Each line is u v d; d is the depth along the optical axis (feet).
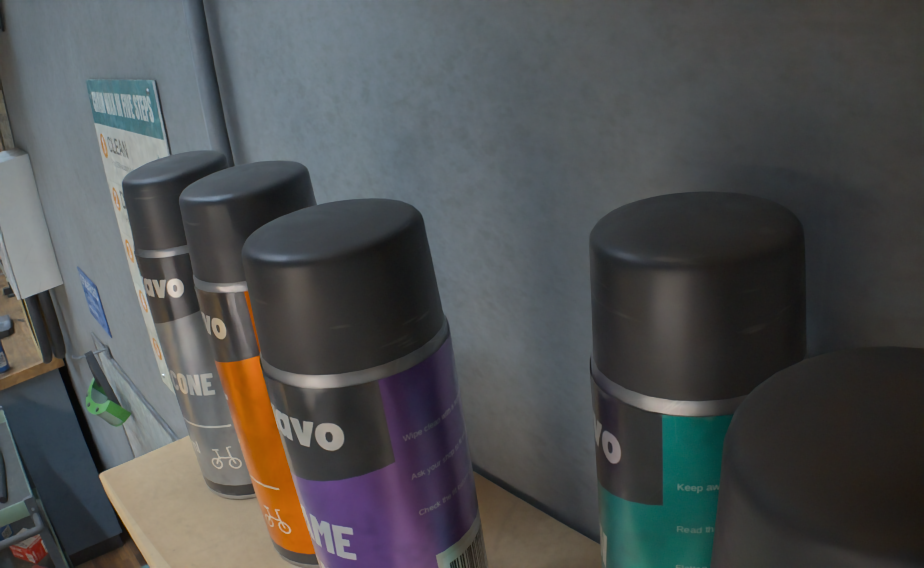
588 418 1.200
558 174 1.080
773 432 0.375
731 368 0.635
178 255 1.326
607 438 0.733
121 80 2.722
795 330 0.653
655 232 0.663
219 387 1.417
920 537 0.285
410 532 0.872
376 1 1.287
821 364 0.424
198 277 1.141
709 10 0.796
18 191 6.047
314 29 1.482
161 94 2.396
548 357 1.232
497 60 1.100
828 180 0.749
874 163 0.698
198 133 2.207
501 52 1.088
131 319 4.048
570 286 1.137
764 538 0.338
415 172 1.363
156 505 1.515
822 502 0.320
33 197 6.140
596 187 1.030
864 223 0.729
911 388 0.377
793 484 0.337
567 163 1.059
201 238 1.100
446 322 0.890
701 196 0.736
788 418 0.379
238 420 1.214
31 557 7.249
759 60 0.769
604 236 0.692
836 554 0.302
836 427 0.362
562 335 1.187
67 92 3.767
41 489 9.112
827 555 0.305
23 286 6.224
